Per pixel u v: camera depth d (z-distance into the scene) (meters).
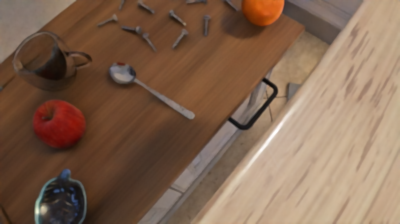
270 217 0.056
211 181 0.785
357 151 0.061
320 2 0.870
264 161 0.062
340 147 0.061
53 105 0.344
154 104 0.407
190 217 0.742
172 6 0.504
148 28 0.482
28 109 0.422
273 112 0.872
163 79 0.427
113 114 0.405
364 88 0.068
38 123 0.334
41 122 0.336
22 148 0.390
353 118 0.064
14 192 0.357
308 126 0.065
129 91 0.422
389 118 0.063
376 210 0.054
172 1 0.510
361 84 0.069
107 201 0.344
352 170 0.059
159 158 0.366
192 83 0.419
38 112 0.342
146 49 0.459
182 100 0.406
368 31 0.077
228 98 0.401
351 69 0.071
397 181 0.056
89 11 0.520
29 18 0.481
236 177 0.061
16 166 0.376
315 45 0.985
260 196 0.058
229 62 0.432
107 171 0.363
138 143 0.379
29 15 0.477
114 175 0.360
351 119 0.064
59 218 0.328
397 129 0.062
